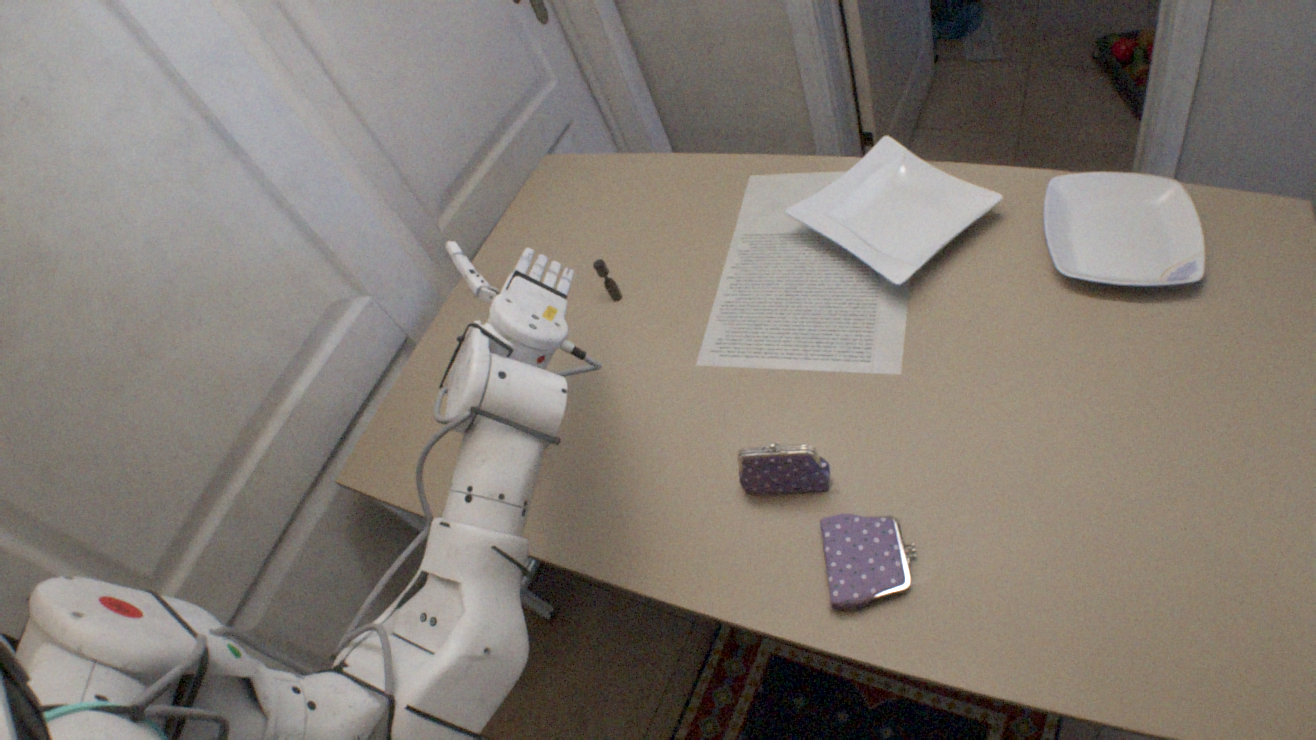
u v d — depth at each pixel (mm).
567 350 709
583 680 1639
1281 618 602
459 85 1512
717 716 1489
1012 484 794
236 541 1066
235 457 1051
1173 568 675
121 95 783
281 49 1123
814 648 766
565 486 996
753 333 1045
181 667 348
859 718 1394
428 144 1474
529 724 1613
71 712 264
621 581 886
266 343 1065
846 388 942
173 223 891
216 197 941
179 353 936
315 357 1161
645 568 887
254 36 965
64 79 711
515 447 626
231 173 958
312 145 1063
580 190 1387
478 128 1592
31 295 734
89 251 793
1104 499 745
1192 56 1199
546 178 1451
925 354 932
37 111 692
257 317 1043
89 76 738
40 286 743
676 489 938
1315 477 661
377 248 1224
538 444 641
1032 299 924
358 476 1138
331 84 1231
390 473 1118
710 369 1033
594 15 1701
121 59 770
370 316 1241
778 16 1604
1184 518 699
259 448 1088
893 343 958
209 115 901
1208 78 1228
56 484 797
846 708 1414
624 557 904
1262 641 598
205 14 853
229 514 1049
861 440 892
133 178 825
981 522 782
